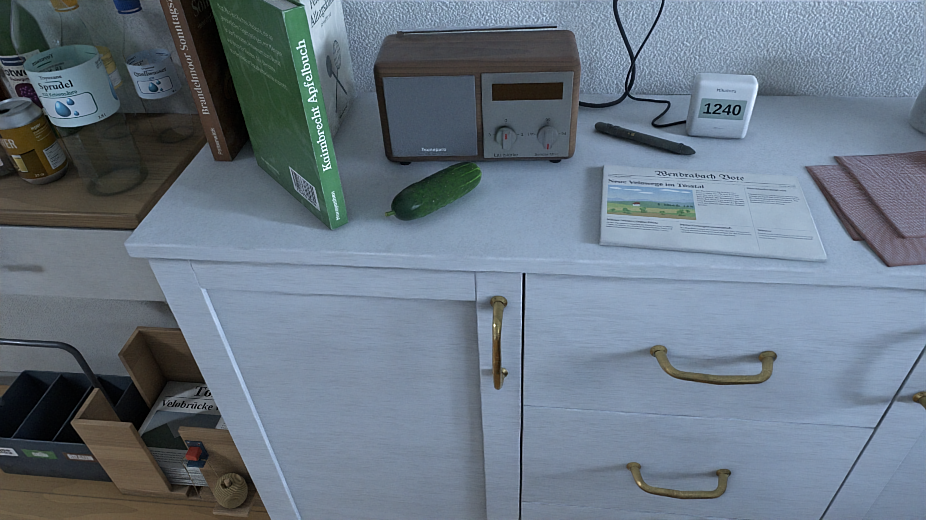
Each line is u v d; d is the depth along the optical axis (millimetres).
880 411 817
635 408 867
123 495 1452
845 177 792
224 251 747
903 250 686
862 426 840
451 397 909
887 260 675
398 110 799
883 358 757
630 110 954
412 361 868
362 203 799
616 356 805
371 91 1056
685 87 993
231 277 791
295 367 904
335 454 1038
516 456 971
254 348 887
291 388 937
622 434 907
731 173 803
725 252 692
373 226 762
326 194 728
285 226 770
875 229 713
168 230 773
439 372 876
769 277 683
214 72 833
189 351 1502
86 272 970
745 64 960
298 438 1020
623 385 839
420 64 766
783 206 746
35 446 1408
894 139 861
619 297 741
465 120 804
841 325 731
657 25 938
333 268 762
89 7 1016
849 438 858
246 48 712
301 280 781
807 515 986
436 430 964
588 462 960
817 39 925
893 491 936
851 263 676
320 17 854
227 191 833
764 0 900
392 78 772
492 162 860
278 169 815
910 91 959
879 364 764
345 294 788
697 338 770
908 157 816
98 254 942
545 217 761
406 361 869
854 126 891
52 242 937
